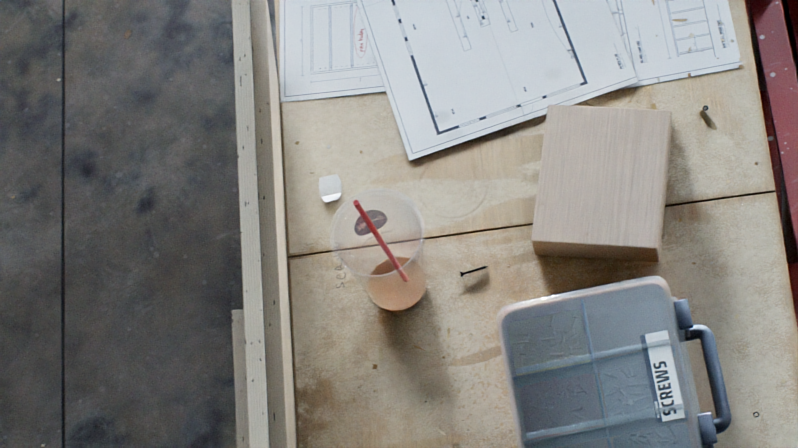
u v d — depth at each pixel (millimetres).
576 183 2420
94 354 3541
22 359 3560
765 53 2998
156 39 3779
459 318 2416
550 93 2514
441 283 2438
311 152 2537
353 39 2592
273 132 2355
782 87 2964
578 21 2548
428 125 2524
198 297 3553
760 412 2311
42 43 3817
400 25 2588
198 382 3489
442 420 2369
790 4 3549
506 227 2456
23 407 3523
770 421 2304
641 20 2537
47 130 3739
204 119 3693
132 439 3466
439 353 2403
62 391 3522
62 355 3550
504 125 2507
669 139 2443
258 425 2155
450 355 2400
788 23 3581
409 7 2596
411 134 2523
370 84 2562
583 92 2507
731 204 2418
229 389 3474
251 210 2259
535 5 2567
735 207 2416
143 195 3651
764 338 2345
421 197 2488
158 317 3550
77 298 3590
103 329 3558
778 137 2923
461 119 2520
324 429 2388
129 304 3569
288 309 2431
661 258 2405
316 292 2460
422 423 2371
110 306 3574
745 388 2325
